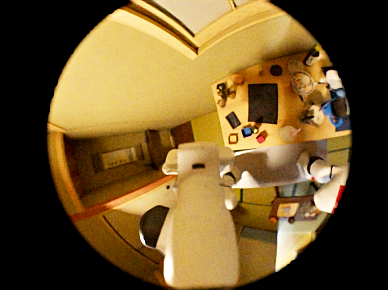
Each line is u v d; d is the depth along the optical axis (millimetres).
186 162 116
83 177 489
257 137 364
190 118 1471
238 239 860
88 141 664
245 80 363
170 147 2123
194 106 903
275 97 281
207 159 115
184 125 1782
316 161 171
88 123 355
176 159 199
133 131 1253
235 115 441
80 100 150
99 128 548
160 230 78
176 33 136
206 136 1462
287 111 261
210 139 1419
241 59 273
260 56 231
